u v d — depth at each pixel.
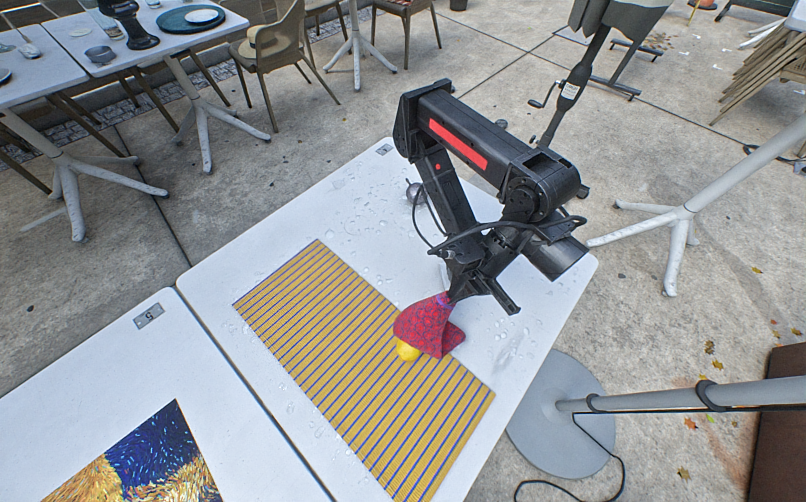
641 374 1.234
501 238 0.402
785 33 1.983
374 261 0.684
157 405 0.515
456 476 0.465
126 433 0.491
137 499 0.444
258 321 0.597
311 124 2.182
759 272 1.517
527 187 0.317
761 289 1.464
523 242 0.369
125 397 0.521
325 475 0.463
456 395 0.525
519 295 0.640
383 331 0.588
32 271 1.471
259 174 1.879
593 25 0.981
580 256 0.333
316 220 0.750
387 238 0.721
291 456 0.477
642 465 1.062
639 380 1.221
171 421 0.501
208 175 1.868
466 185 0.827
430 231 0.735
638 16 0.906
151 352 0.564
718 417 1.149
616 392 1.195
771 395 0.464
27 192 1.768
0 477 0.457
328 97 2.389
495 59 2.791
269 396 0.525
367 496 0.450
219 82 2.499
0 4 1.697
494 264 0.405
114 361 0.554
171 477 0.459
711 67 2.753
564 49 2.927
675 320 1.368
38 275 1.459
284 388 0.532
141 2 1.562
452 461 0.472
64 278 1.451
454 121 0.376
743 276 1.504
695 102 2.413
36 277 1.453
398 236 0.725
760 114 2.327
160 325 0.594
